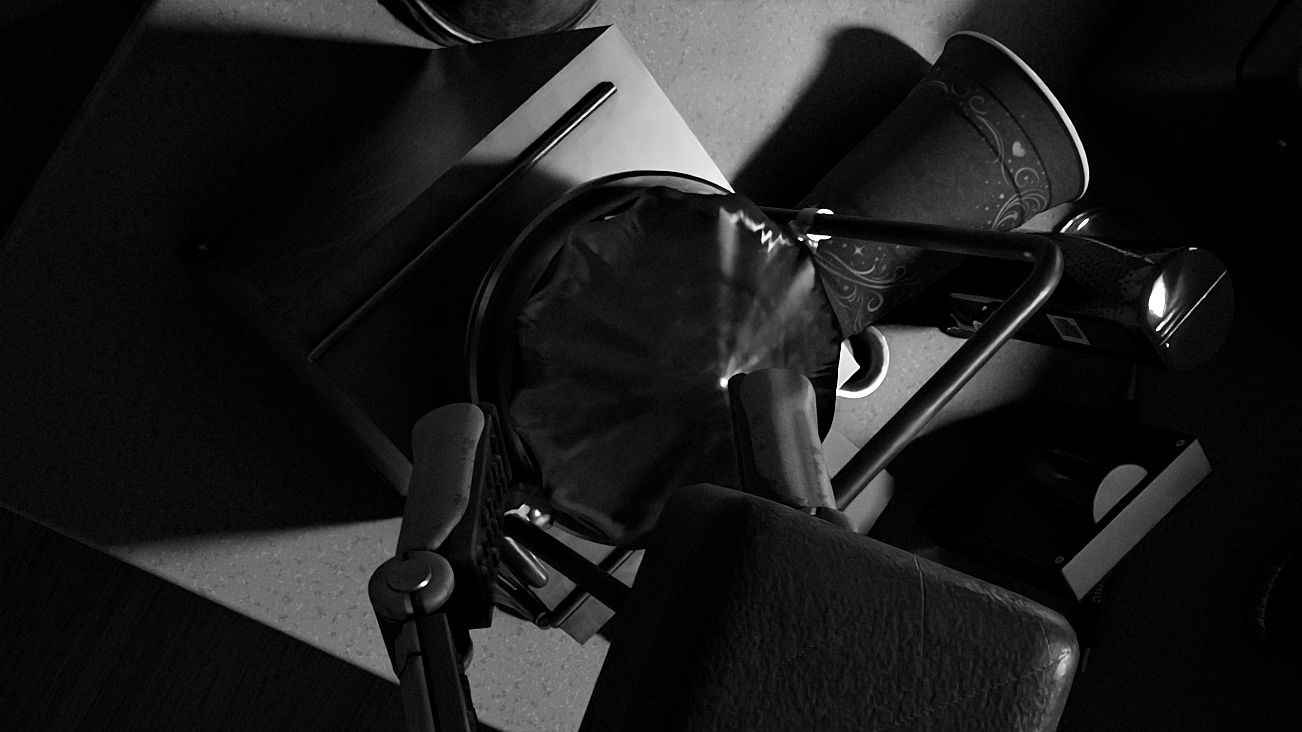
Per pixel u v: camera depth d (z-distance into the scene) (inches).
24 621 47.67
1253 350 28.86
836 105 24.04
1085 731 28.60
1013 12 25.21
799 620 3.39
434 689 7.87
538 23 20.80
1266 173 24.19
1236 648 29.99
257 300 15.63
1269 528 29.84
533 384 13.49
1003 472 25.69
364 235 15.15
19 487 19.71
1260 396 29.14
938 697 3.43
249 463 20.95
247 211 20.21
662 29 22.54
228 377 20.63
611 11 22.15
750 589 3.37
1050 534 23.61
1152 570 28.67
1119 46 25.15
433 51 20.94
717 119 23.18
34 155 45.59
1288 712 30.95
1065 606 27.87
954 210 22.39
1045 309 22.50
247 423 20.85
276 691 51.57
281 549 21.34
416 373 15.26
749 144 23.49
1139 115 25.14
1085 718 28.55
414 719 7.83
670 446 13.76
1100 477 23.09
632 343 13.49
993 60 22.44
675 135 16.06
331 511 21.57
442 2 20.35
